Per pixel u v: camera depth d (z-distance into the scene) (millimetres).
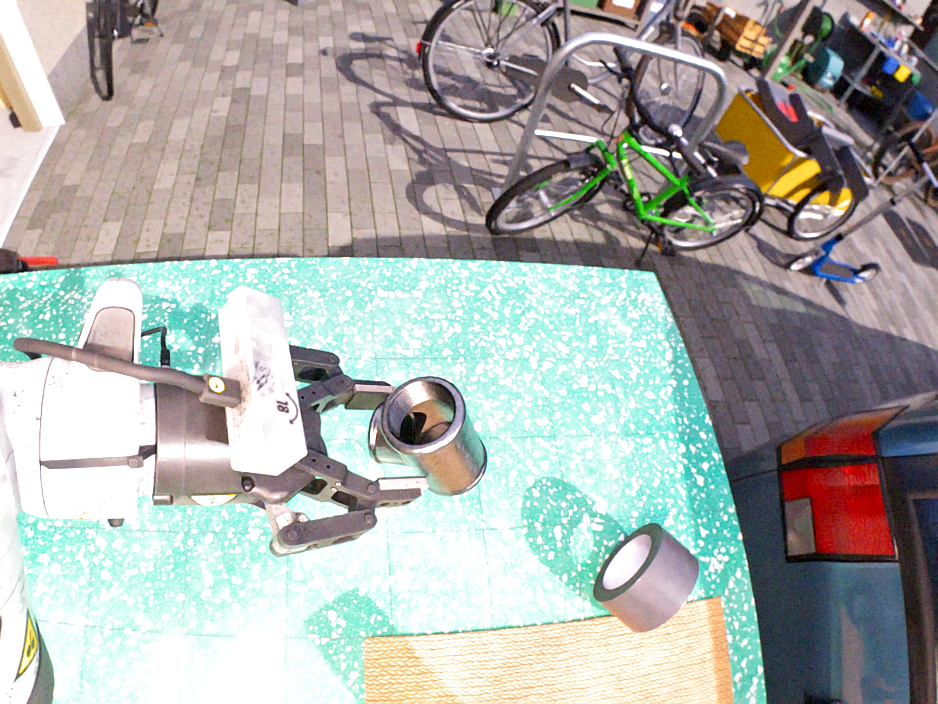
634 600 417
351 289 699
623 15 2962
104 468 215
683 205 1552
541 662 470
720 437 1468
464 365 640
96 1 2059
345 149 2143
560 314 675
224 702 469
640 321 669
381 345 656
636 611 419
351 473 279
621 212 1964
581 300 686
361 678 477
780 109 1631
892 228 2080
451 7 1761
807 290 1782
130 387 219
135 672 482
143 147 2208
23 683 175
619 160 1404
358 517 265
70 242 1931
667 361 636
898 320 1712
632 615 424
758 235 1938
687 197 1484
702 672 443
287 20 2854
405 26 2799
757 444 1446
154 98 2423
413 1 3032
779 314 1710
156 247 1891
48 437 205
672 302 1733
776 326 1681
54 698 467
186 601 517
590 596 501
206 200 2006
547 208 1637
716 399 1531
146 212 1990
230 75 2503
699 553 511
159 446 229
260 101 2355
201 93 2421
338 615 507
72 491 215
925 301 1790
